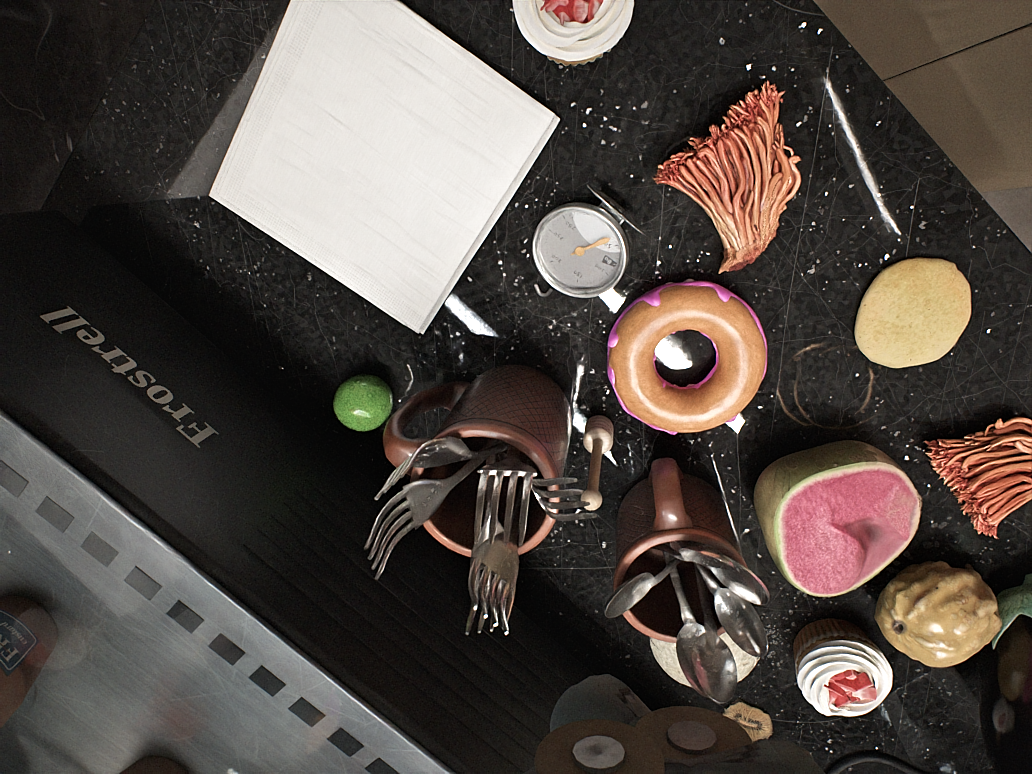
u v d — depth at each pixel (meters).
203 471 0.383
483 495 0.302
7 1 1.067
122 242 0.471
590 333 0.444
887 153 0.379
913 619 0.426
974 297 0.400
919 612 0.423
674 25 0.372
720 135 0.368
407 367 0.473
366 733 0.365
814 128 0.380
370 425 0.449
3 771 0.426
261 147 0.416
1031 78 0.364
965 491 0.416
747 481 0.465
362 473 0.510
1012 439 0.403
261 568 0.365
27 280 0.387
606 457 0.475
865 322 0.406
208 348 0.462
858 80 0.368
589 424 0.453
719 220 0.385
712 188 0.376
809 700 0.478
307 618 0.364
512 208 0.422
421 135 0.399
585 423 0.468
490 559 0.346
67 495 0.335
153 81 0.427
